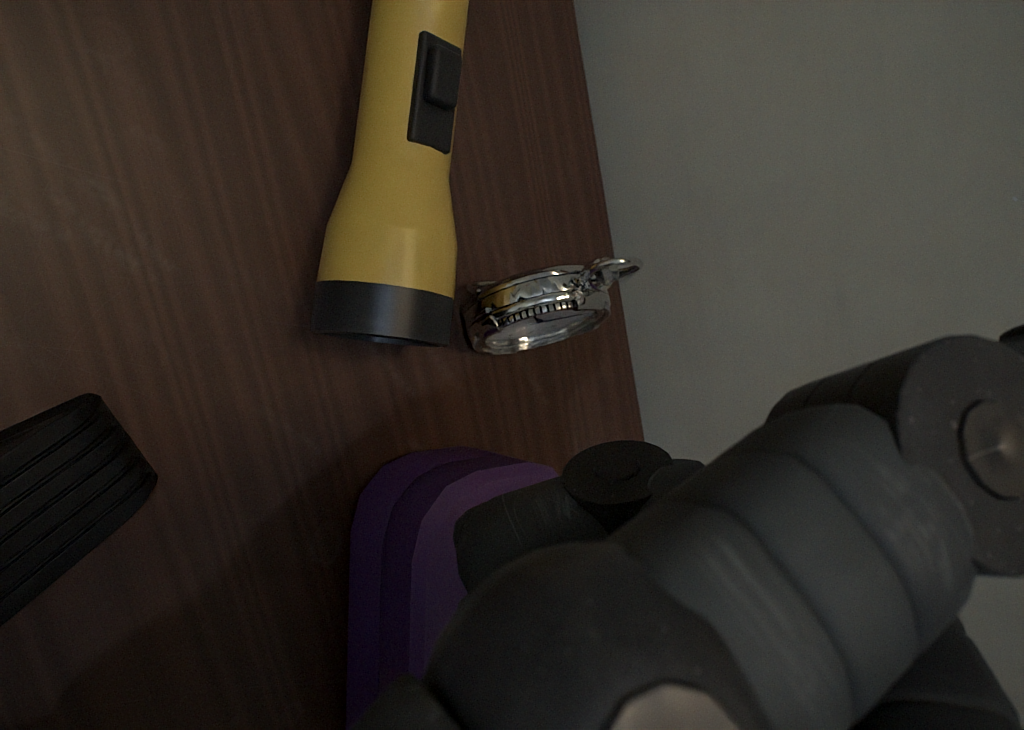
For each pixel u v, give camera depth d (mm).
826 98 241
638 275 320
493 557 103
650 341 326
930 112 220
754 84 257
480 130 253
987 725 63
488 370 259
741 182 272
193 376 187
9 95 159
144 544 180
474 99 251
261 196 199
